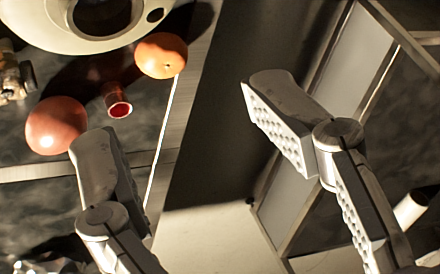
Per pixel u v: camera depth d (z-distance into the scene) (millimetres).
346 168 130
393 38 1600
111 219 131
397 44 1589
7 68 510
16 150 669
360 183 125
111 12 365
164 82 672
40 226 793
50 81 611
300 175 2132
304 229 2206
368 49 1712
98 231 129
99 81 636
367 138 1879
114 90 633
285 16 1797
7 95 512
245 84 170
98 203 137
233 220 2613
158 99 690
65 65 603
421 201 2299
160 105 698
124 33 354
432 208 2513
